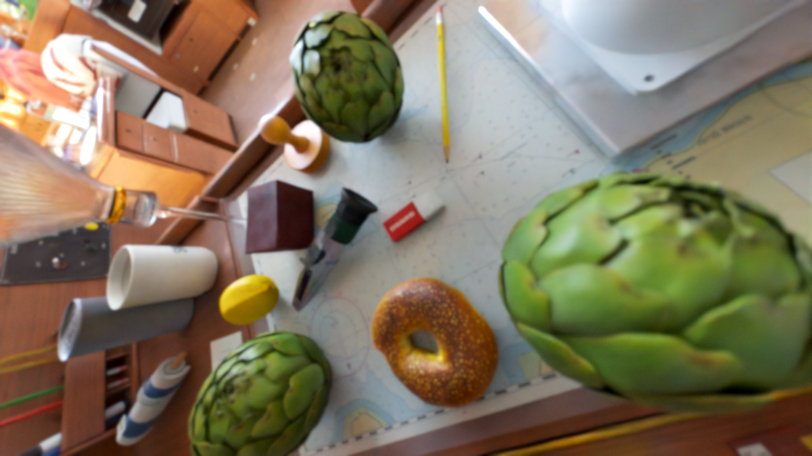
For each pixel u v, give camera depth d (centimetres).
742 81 11.6
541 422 14.6
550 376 14.7
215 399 14.1
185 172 128.2
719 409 6.0
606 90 14.1
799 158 11.5
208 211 35.8
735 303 5.1
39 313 36.8
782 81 12.1
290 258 26.8
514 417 15.3
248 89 193.4
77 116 108.1
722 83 11.9
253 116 184.2
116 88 139.9
